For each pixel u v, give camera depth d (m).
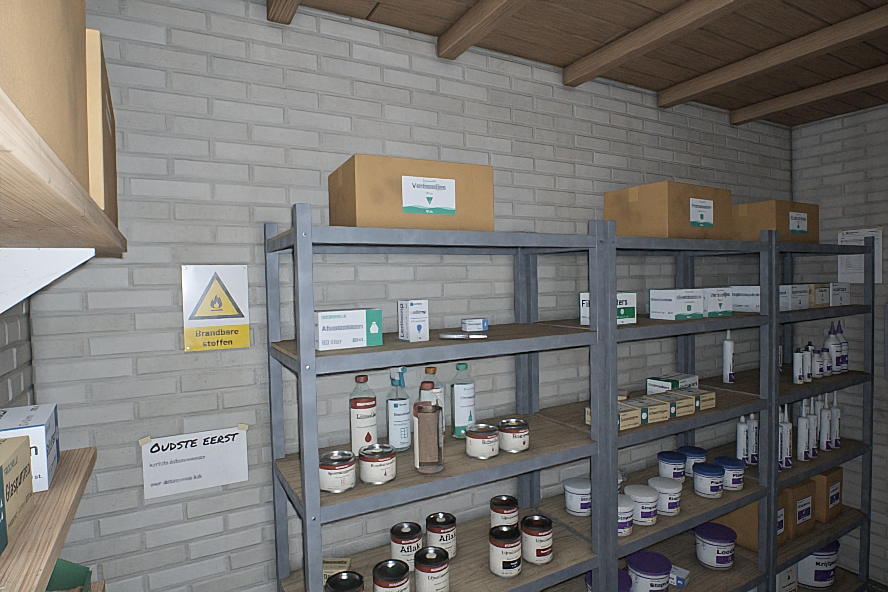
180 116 1.438
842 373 2.617
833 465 2.420
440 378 1.865
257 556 1.558
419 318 1.465
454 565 1.610
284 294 1.587
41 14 0.301
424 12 1.653
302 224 1.166
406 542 1.566
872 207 2.663
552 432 1.749
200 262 1.471
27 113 0.267
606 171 2.257
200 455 1.474
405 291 1.791
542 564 1.600
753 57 2.003
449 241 1.357
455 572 1.570
